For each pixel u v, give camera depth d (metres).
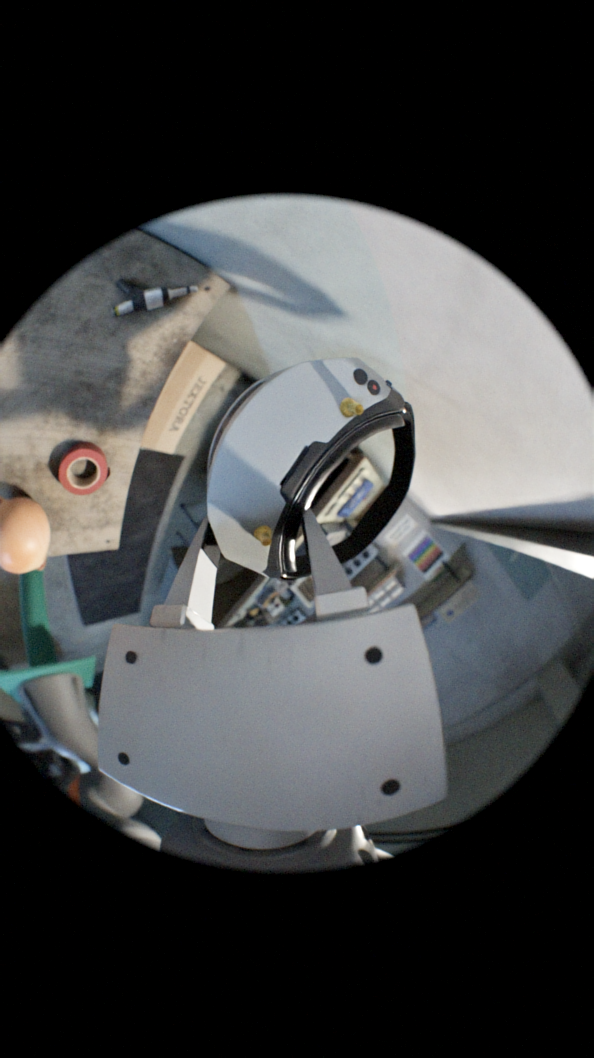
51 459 0.115
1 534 0.067
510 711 0.549
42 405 0.077
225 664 0.063
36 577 0.386
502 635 0.730
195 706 0.053
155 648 0.068
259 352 0.339
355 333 0.119
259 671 0.060
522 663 0.595
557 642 0.433
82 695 0.297
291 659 0.062
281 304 0.123
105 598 1.261
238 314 0.181
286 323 0.161
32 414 0.073
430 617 0.888
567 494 0.051
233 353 0.464
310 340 0.179
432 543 1.020
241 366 0.639
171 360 0.141
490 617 0.796
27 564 0.095
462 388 0.089
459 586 0.773
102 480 0.167
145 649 0.068
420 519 1.054
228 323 0.230
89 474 0.162
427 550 1.039
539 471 0.071
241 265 0.072
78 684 0.304
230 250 0.053
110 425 0.147
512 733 0.391
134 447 0.186
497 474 0.133
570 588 0.424
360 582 1.283
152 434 0.425
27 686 0.154
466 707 0.793
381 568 1.203
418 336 0.076
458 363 0.071
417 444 0.273
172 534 1.388
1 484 0.074
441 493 0.396
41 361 0.050
